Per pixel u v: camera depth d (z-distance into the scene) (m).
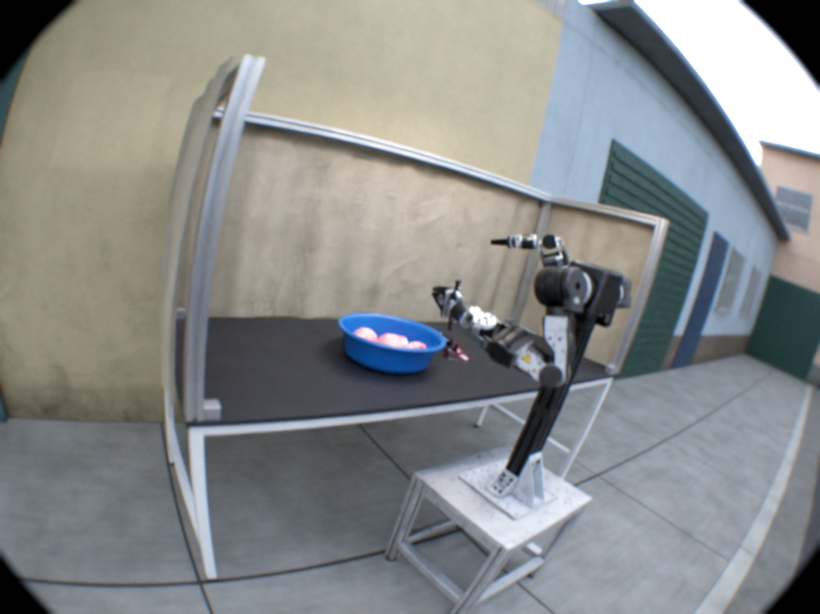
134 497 1.284
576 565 1.428
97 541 0.991
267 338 1.415
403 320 1.593
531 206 2.183
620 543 1.581
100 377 1.595
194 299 0.750
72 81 1.052
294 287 1.666
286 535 1.371
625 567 1.409
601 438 2.692
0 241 1.127
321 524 1.481
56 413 1.502
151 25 1.121
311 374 1.222
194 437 0.859
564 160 2.555
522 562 1.435
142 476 1.417
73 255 1.360
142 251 1.532
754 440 2.991
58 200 1.238
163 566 1.022
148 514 1.230
